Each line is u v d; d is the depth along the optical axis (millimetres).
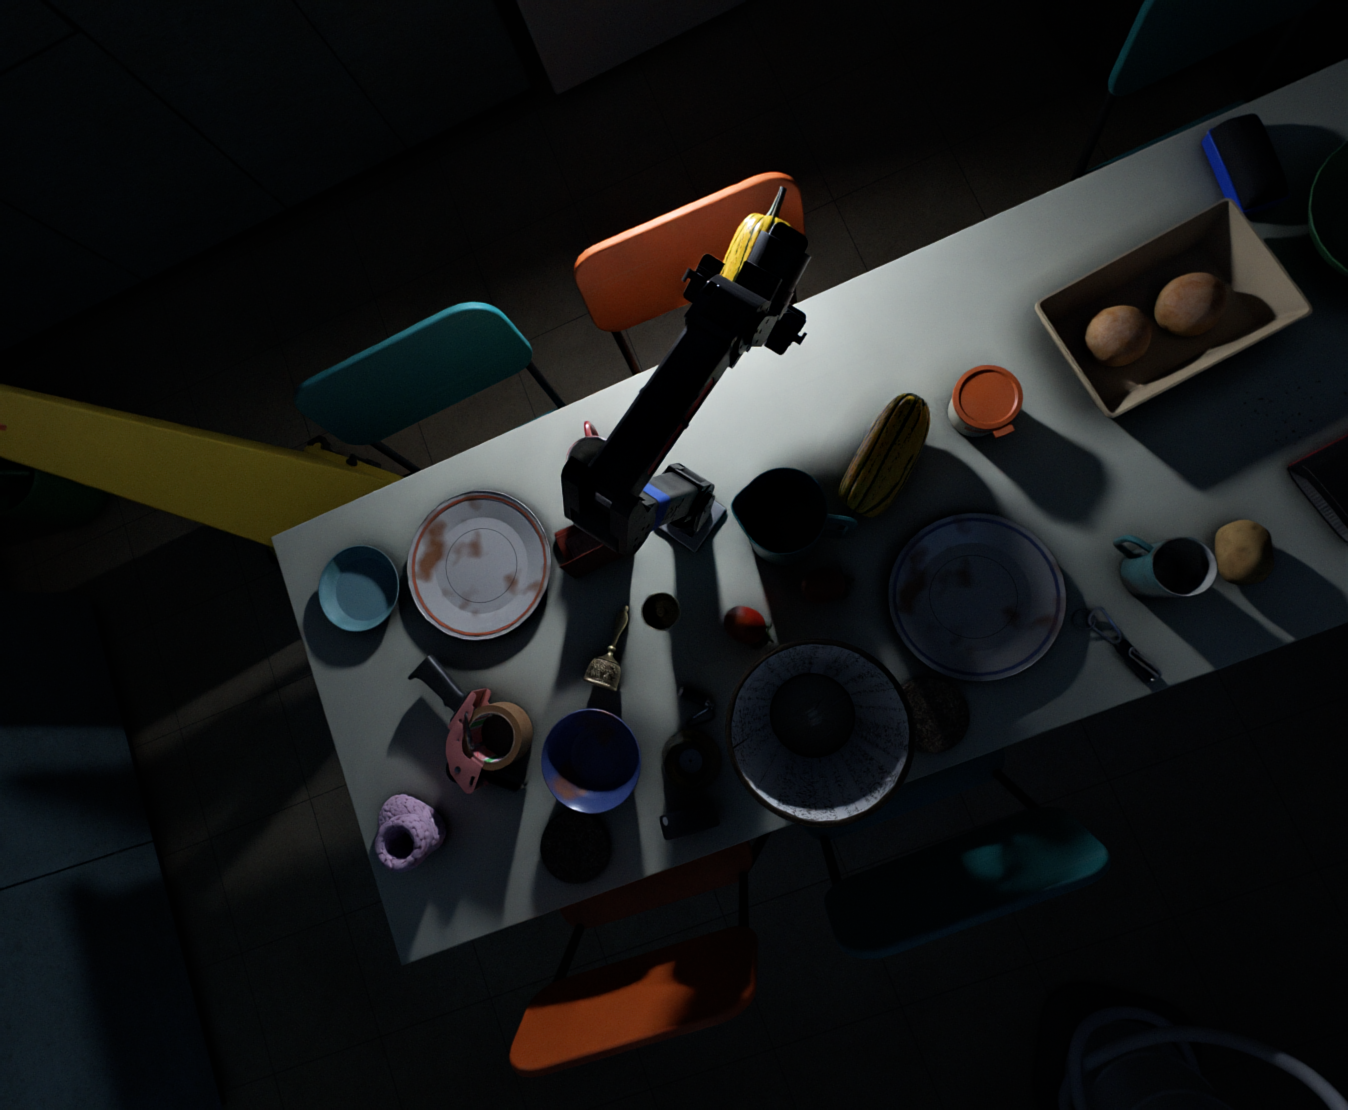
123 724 2087
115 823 1899
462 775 1090
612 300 1206
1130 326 1008
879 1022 1706
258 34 1600
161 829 2050
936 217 1883
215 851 2017
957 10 1932
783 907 1766
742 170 1981
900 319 1118
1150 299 1059
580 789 1094
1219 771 1649
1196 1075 1417
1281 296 996
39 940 1627
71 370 2261
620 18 1886
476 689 1164
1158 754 1672
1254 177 1015
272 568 2080
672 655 1120
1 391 1042
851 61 1964
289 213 2178
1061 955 1660
